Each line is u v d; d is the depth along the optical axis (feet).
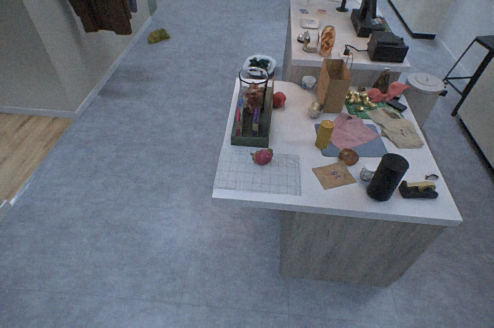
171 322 5.378
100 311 5.463
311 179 4.558
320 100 5.822
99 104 9.600
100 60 10.052
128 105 9.625
